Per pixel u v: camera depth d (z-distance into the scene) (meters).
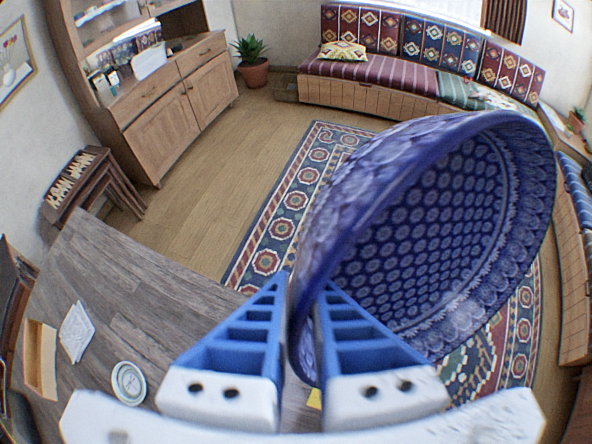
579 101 1.077
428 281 0.219
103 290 0.483
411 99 1.658
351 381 0.053
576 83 0.969
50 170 1.019
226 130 2.004
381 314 0.225
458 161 0.154
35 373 0.309
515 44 1.215
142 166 1.405
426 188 0.159
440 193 0.165
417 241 0.184
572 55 0.781
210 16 1.826
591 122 0.994
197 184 1.678
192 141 1.793
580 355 0.518
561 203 1.132
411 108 1.720
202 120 1.817
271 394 0.051
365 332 0.078
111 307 0.459
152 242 1.440
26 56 0.462
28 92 0.632
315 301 0.096
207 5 1.707
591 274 0.660
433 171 0.153
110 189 1.486
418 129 0.097
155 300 0.470
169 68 1.302
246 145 1.863
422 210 0.168
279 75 2.546
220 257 1.357
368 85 1.676
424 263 0.202
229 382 0.052
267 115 2.074
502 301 0.191
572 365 0.630
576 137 1.163
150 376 0.378
